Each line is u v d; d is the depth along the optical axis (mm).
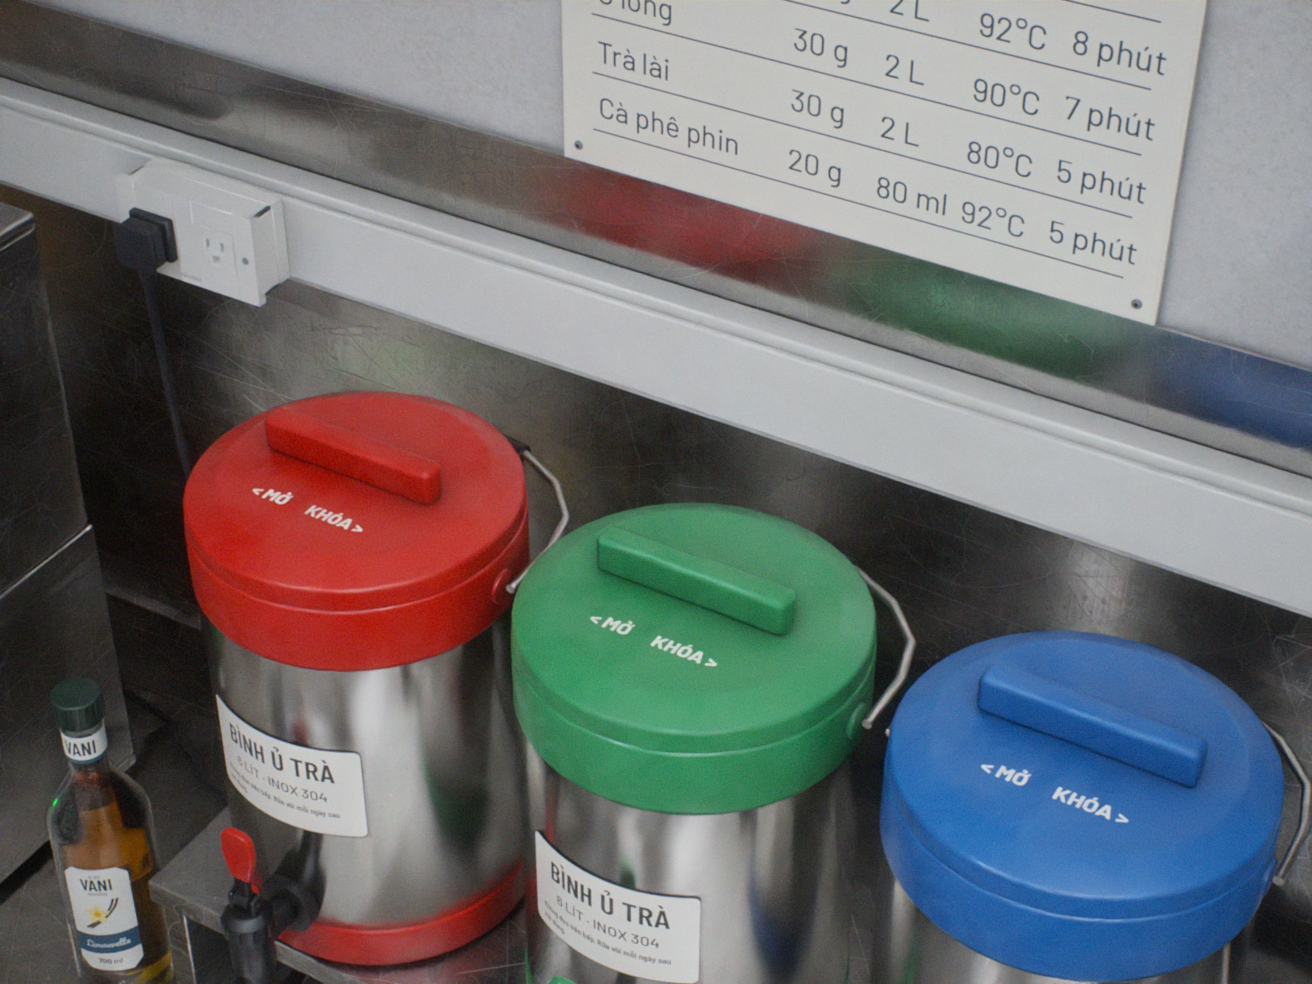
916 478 1438
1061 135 1291
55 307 1839
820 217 1406
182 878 1598
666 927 1337
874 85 1336
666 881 1315
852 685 1287
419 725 1415
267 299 1705
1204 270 1298
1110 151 1280
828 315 1444
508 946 1550
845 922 1429
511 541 1403
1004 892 1166
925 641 1549
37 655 1787
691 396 1498
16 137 1706
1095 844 1165
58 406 1716
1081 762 1212
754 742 1255
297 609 1350
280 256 1615
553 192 1507
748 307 1471
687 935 1340
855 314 1433
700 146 1424
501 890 1546
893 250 1392
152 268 1601
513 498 1410
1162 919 1161
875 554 1530
